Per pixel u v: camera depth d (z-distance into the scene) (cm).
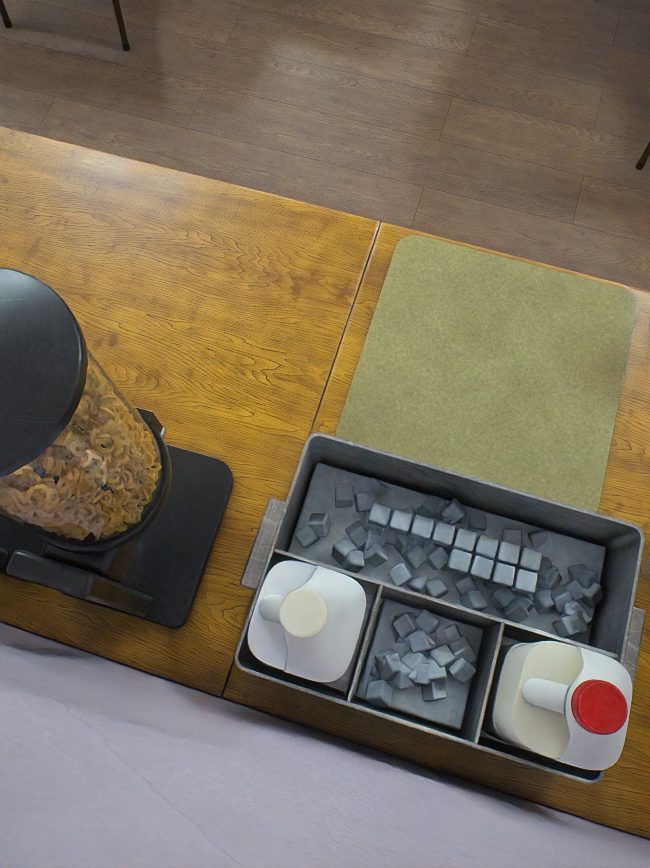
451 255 98.1
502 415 90.3
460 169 213.6
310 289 97.0
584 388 91.4
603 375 91.9
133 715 46.4
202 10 236.0
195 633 82.5
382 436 89.6
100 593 64.0
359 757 66.2
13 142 105.9
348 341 94.4
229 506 87.3
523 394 91.2
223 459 89.3
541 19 233.0
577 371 92.2
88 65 228.9
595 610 80.4
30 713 35.6
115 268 98.5
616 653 70.6
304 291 96.9
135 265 98.6
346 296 96.6
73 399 41.7
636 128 218.0
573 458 88.4
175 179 103.2
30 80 227.2
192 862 21.2
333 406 91.4
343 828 32.9
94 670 66.0
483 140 217.0
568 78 224.7
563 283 96.4
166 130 219.8
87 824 21.5
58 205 102.0
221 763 39.5
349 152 216.1
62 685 49.3
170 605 82.4
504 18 233.3
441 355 93.1
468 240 205.5
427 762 77.7
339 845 29.3
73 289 97.5
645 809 75.8
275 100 223.1
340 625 61.5
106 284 97.7
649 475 87.9
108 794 25.6
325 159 215.4
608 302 95.4
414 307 95.5
